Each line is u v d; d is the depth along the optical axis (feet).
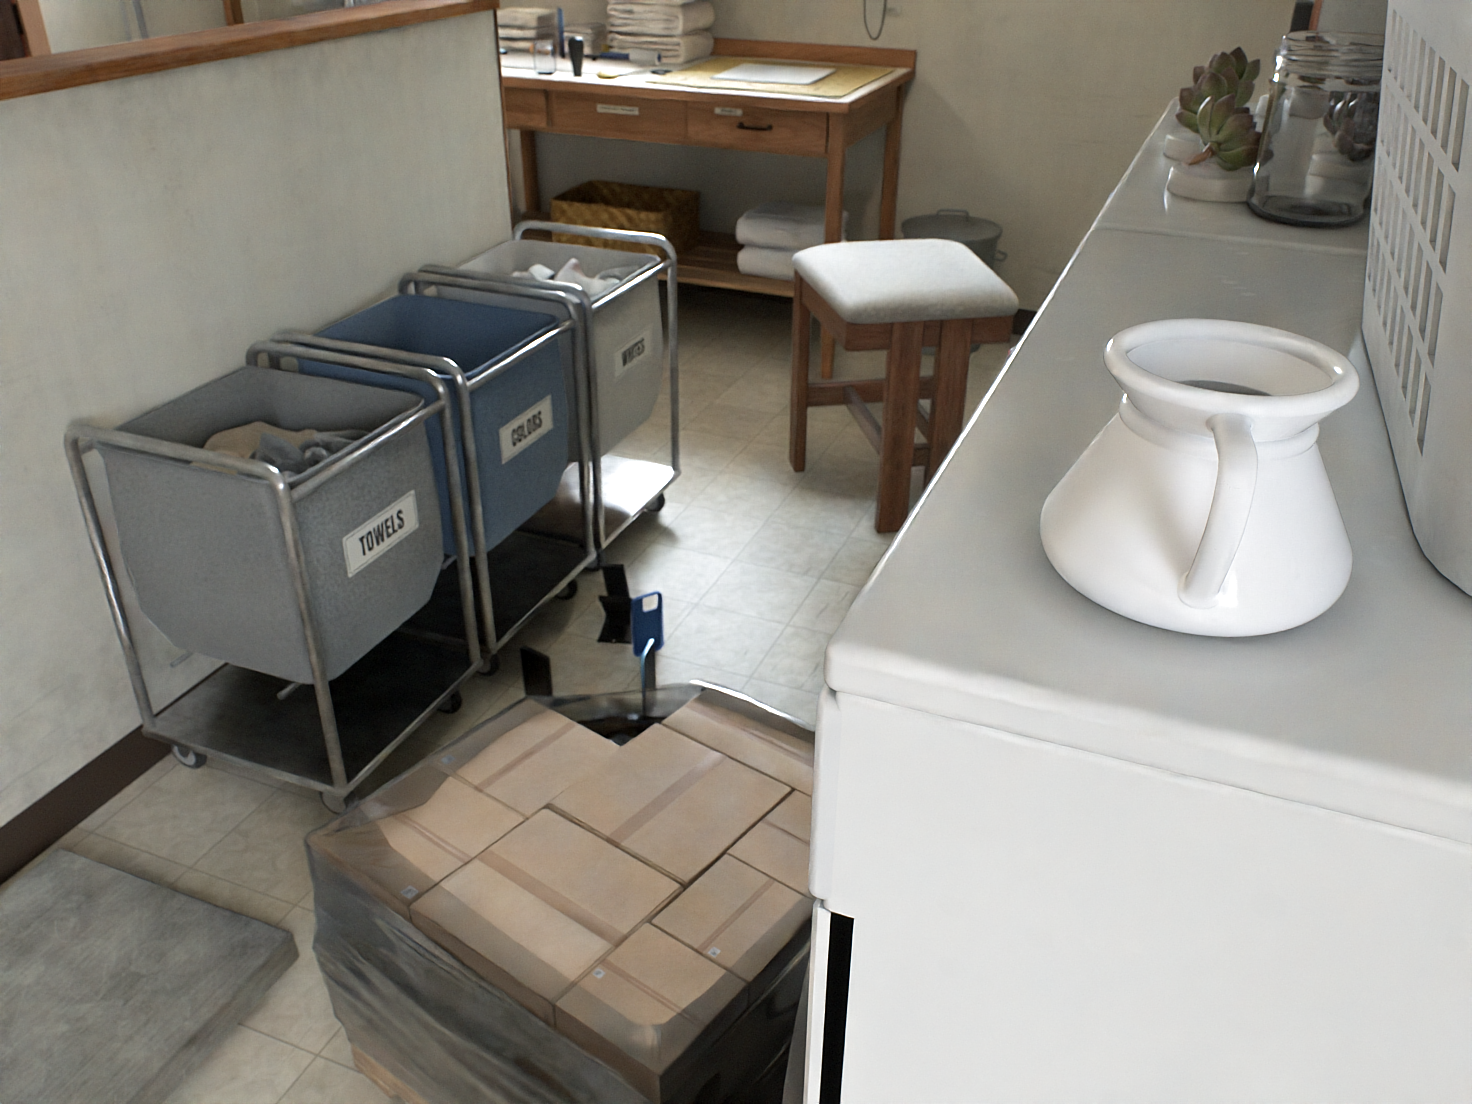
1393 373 2.141
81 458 6.736
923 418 10.871
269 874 7.073
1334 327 2.690
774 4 14.385
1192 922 1.578
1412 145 2.071
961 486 2.004
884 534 10.644
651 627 8.983
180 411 7.278
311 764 7.316
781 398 13.269
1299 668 1.562
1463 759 1.407
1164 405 1.536
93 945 6.267
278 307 8.145
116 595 7.135
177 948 6.254
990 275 10.114
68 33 14.515
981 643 1.607
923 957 1.789
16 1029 5.820
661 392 13.393
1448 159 1.701
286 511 6.231
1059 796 1.567
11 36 13.874
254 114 7.627
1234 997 1.607
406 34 8.795
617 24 14.226
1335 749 1.421
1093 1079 1.770
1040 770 1.560
